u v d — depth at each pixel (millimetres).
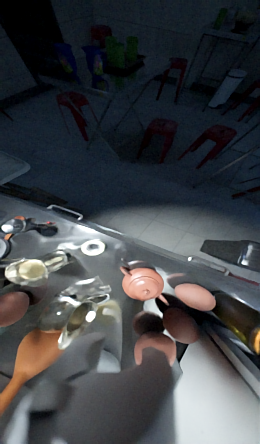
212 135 1047
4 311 195
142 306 248
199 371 181
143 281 215
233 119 1843
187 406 164
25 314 235
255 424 119
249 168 1480
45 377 64
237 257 689
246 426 122
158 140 1597
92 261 275
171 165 1451
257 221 1233
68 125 1620
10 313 197
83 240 291
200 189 1344
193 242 1123
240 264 662
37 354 190
